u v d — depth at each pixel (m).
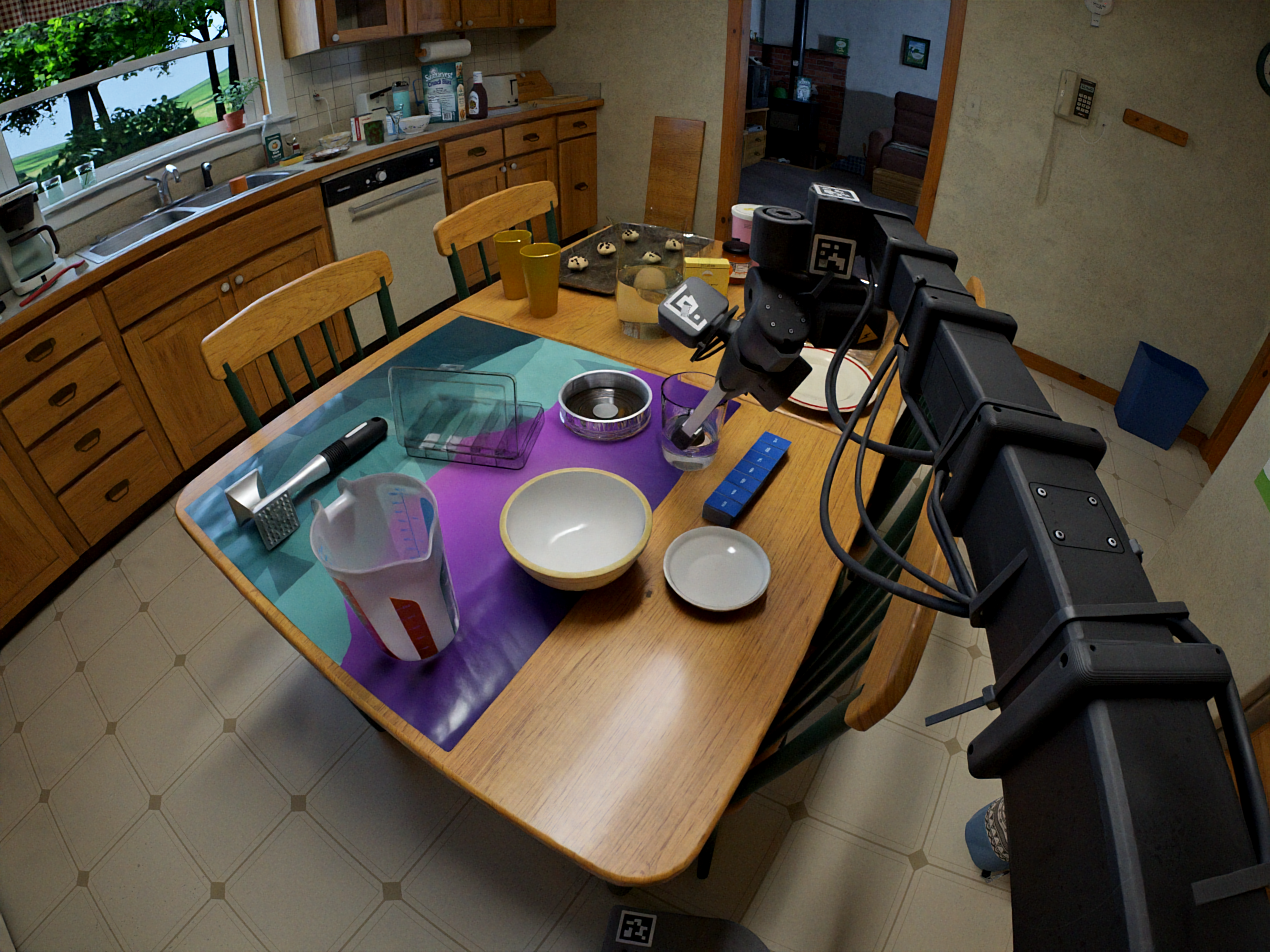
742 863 0.999
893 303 0.317
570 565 0.613
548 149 2.767
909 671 0.362
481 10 2.218
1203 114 1.320
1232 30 1.048
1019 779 0.114
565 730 0.489
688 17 2.365
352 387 0.892
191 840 0.920
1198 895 0.058
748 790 0.634
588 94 2.912
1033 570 0.136
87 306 1.187
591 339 0.994
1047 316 2.318
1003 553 0.155
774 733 0.690
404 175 2.080
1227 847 0.062
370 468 0.744
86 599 1.382
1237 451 1.034
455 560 0.632
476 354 0.959
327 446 0.779
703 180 2.948
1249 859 0.059
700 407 0.561
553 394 0.866
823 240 0.364
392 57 2.263
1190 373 1.924
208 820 0.966
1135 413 2.058
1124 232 1.847
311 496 0.703
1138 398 2.011
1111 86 1.517
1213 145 1.361
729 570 0.618
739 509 0.664
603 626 0.574
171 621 1.367
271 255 1.724
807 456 0.769
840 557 0.238
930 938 0.825
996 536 0.162
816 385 0.889
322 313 0.911
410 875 0.957
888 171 4.979
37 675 1.144
